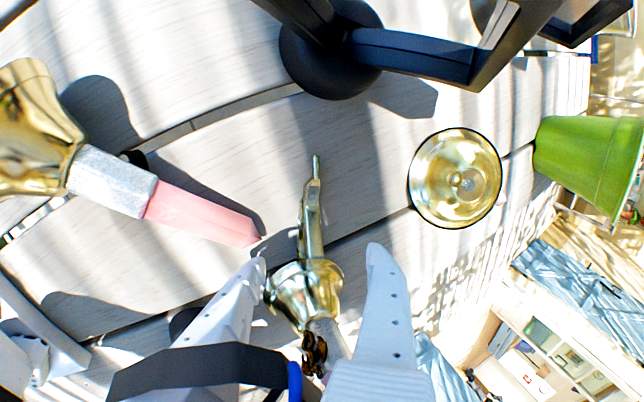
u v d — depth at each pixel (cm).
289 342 17.6
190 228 8.8
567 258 189.2
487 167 11.2
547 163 18.2
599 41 114.6
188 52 7.8
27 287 7.9
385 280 6.9
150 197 7.4
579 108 22.2
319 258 11.5
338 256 15.2
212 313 6.3
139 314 11.8
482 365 503.9
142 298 11.4
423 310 177.7
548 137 17.3
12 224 6.6
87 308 10.2
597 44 116.2
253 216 12.0
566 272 177.3
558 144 16.3
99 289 10.1
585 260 179.0
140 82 7.5
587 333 127.7
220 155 10.1
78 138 5.4
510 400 388.1
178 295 12.3
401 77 11.5
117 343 11.9
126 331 12.2
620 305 115.3
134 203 7.0
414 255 18.3
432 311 186.0
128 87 7.3
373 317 5.7
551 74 16.5
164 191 8.0
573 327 144.3
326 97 10.3
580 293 150.8
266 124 10.3
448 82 7.8
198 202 9.1
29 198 6.7
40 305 8.6
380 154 13.1
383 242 16.2
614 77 117.5
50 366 8.7
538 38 13.9
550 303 172.2
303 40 7.9
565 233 222.7
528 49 14.0
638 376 67.7
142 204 7.2
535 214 202.5
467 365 420.4
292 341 17.6
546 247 215.2
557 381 290.0
